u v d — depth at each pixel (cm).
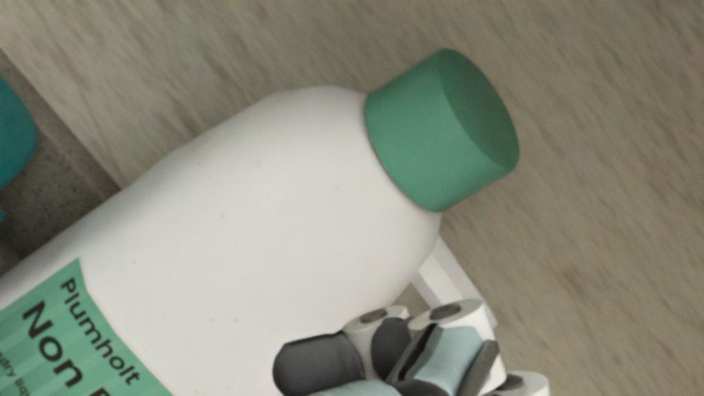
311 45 67.7
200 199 58.7
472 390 15.9
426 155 56.6
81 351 62.8
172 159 61.6
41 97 71.2
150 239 59.8
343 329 18.6
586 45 65.4
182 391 63.1
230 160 58.2
